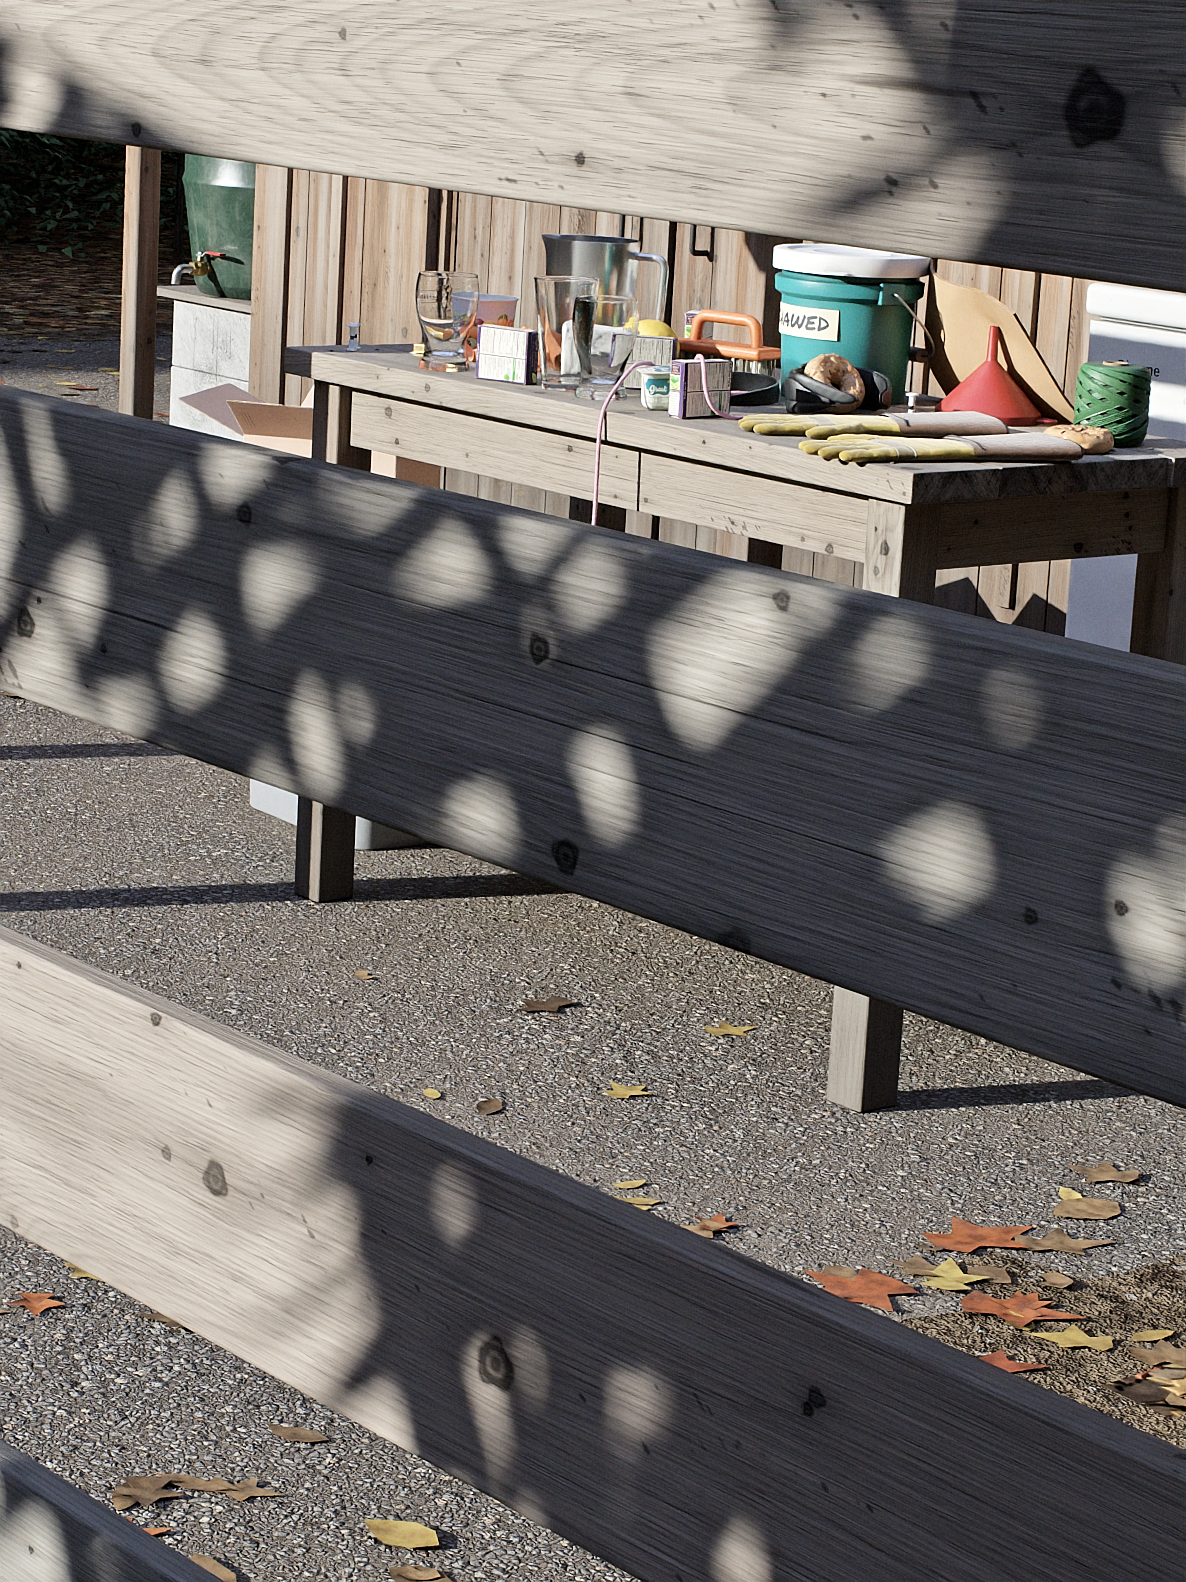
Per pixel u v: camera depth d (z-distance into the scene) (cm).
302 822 562.3
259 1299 168.1
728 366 494.5
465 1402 156.9
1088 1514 129.6
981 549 469.4
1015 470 463.5
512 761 150.4
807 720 136.8
